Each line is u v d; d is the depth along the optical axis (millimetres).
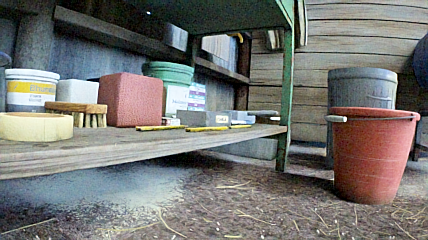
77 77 876
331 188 736
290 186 759
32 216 356
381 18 1544
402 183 756
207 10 866
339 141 652
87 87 542
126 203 526
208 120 543
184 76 831
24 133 176
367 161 563
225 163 1076
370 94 878
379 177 547
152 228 421
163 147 293
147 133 352
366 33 1622
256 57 2127
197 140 361
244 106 2193
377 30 1571
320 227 452
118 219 438
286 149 954
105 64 997
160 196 602
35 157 151
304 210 551
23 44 571
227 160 1149
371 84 874
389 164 534
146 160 997
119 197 556
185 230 429
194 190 675
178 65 799
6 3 458
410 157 1405
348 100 941
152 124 436
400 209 504
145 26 1192
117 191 595
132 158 248
